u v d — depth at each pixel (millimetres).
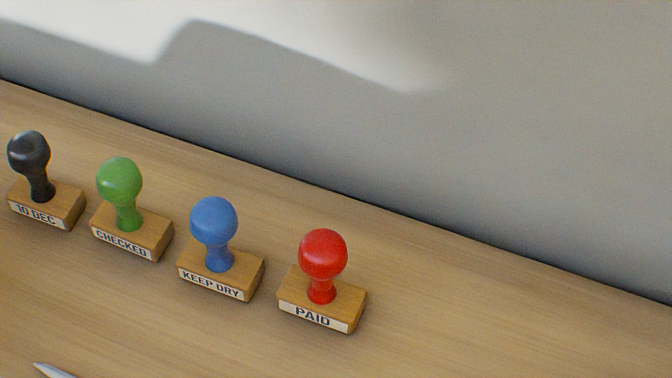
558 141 504
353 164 596
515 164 533
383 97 535
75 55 624
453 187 573
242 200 598
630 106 462
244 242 578
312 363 527
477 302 554
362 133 568
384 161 580
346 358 530
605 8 421
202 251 549
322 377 522
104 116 640
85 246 573
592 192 524
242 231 583
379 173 592
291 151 611
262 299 553
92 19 585
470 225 596
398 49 500
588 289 561
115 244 566
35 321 538
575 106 478
